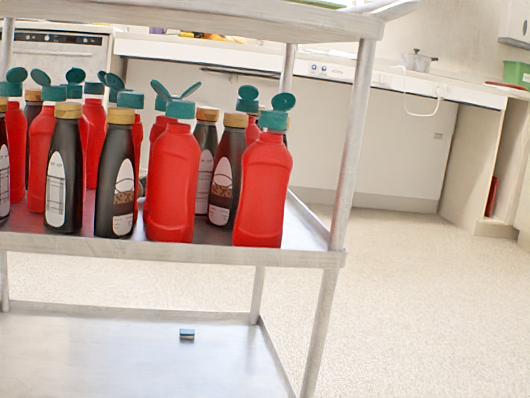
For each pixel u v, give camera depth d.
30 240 0.672
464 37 3.190
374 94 3.086
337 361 1.464
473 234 2.980
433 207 3.386
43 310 1.182
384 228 2.900
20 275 1.706
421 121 3.178
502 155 3.009
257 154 0.752
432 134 3.234
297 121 3.084
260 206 0.772
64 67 2.343
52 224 0.749
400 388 1.352
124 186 0.737
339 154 3.179
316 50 3.057
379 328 1.697
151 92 2.892
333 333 1.630
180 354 1.100
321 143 3.143
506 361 1.538
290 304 1.803
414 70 2.730
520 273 2.411
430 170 3.300
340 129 3.136
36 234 0.673
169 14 0.709
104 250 0.698
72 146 0.722
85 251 0.692
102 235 0.740
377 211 3.263
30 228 0.752
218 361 1.094
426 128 3.195
